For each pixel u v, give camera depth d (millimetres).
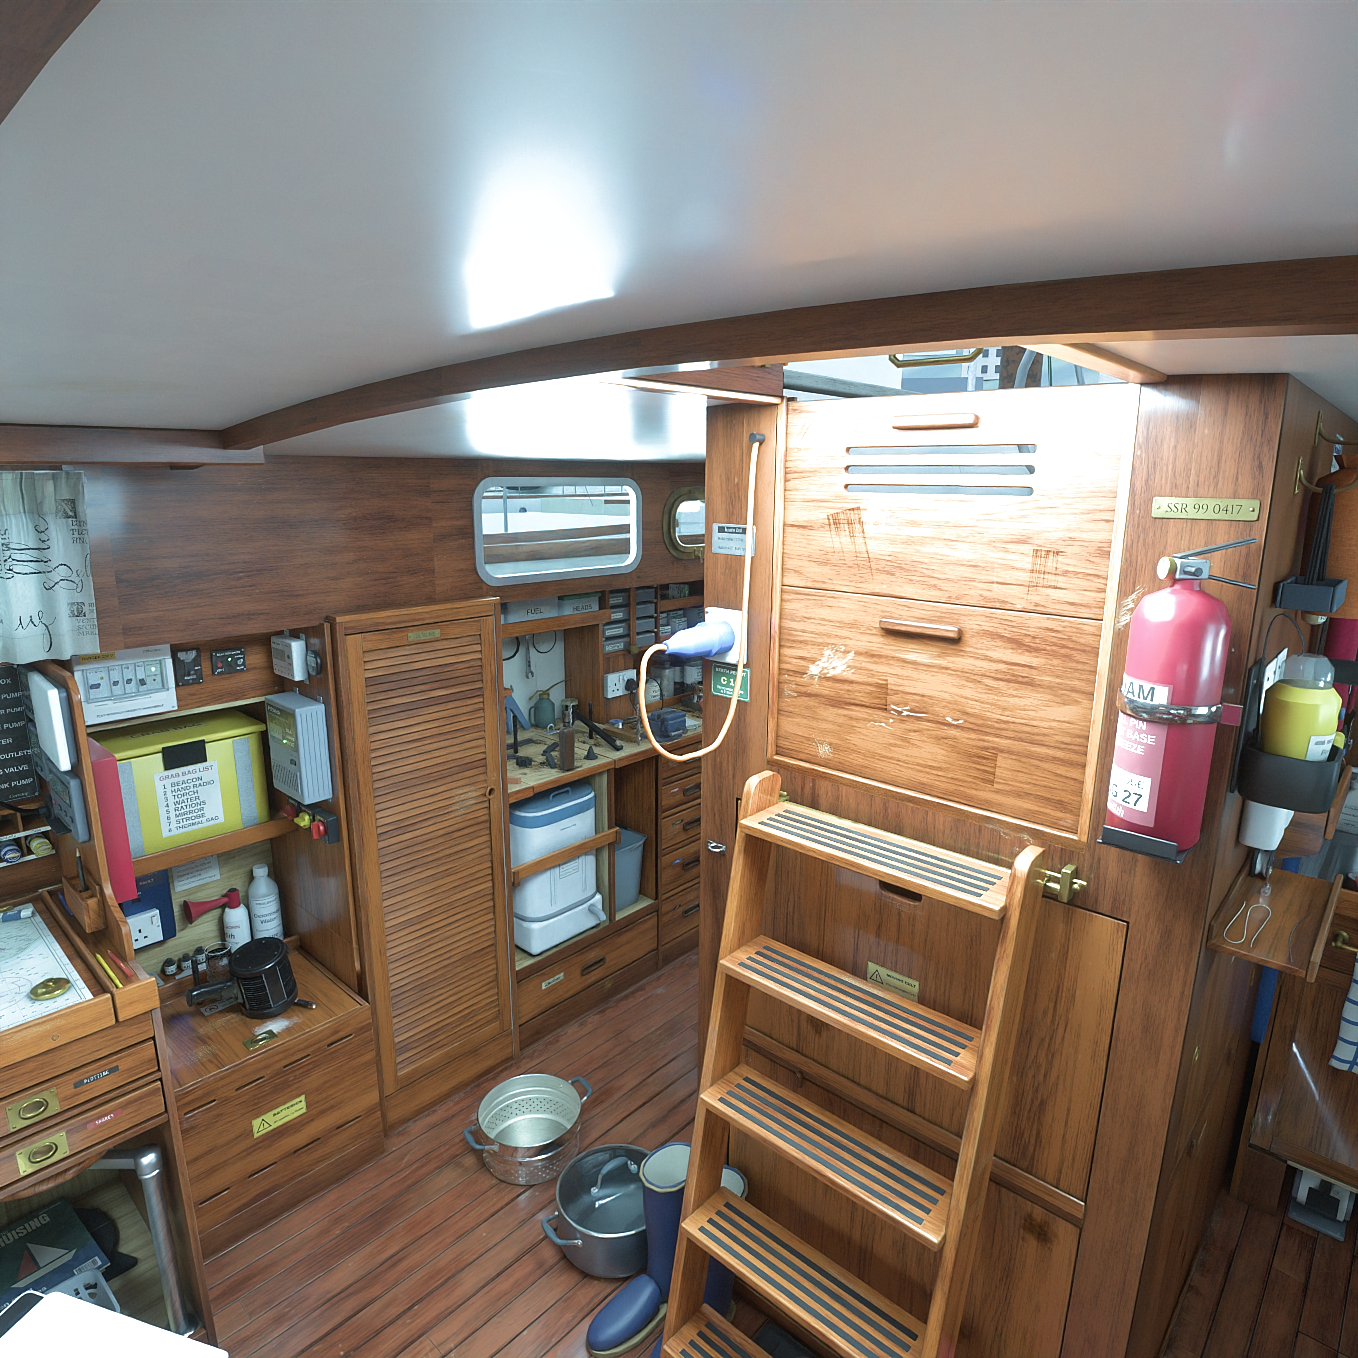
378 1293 1898
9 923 1699
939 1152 1484
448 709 2327
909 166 362
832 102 299
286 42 265
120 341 835
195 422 1447
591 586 2697
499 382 979
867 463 1378
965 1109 1431
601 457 2531
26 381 1029
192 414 1368
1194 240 451
